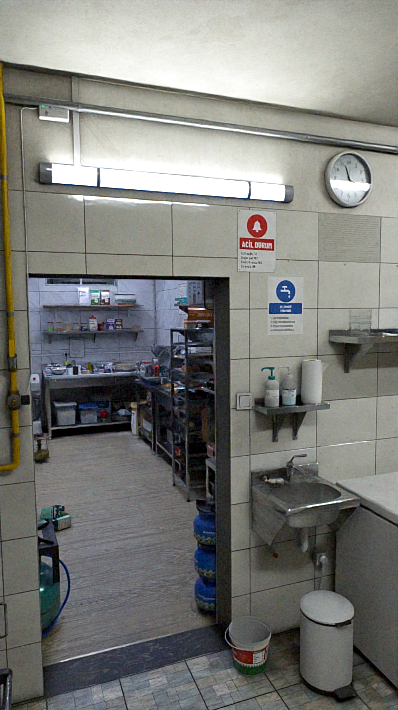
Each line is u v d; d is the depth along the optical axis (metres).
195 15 1.634
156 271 2.242
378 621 2.289
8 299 1.988
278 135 2.357
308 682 2.244
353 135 2.549
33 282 7.311
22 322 2.059
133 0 1.552
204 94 2.222
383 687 2.248
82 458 5.895
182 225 2.268
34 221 2.043
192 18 1.650
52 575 2.684
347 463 2.706
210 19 1.657
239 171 2.344
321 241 2.536
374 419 2.746
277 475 2.536
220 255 2.345
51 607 2.617
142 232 2.205
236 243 2.369
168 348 6.562
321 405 2.449
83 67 1.968
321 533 2.683
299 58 1.917
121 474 5.291
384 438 2.785
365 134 2.574
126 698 2.199
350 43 1.814
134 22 1.669
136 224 2.193
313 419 2.605
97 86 2.087
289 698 2.189
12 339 2.006
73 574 3.257
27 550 2.142
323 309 2.571
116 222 2.161
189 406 4.743
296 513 2.187
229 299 2.380
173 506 4.393
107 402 7.540
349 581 2.487
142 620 2.759
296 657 2.449
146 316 7.954
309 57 1.910
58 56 1.883
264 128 2.327
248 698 2.192
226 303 2.416
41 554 2.532
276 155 2.405
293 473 2.569
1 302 2.024
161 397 5.502
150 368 6.360
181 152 2.238
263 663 2.336
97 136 2.104
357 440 2.717
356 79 2.095
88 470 5.439
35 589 2.168
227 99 2.276
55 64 1.943
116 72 2.012
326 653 2.182
